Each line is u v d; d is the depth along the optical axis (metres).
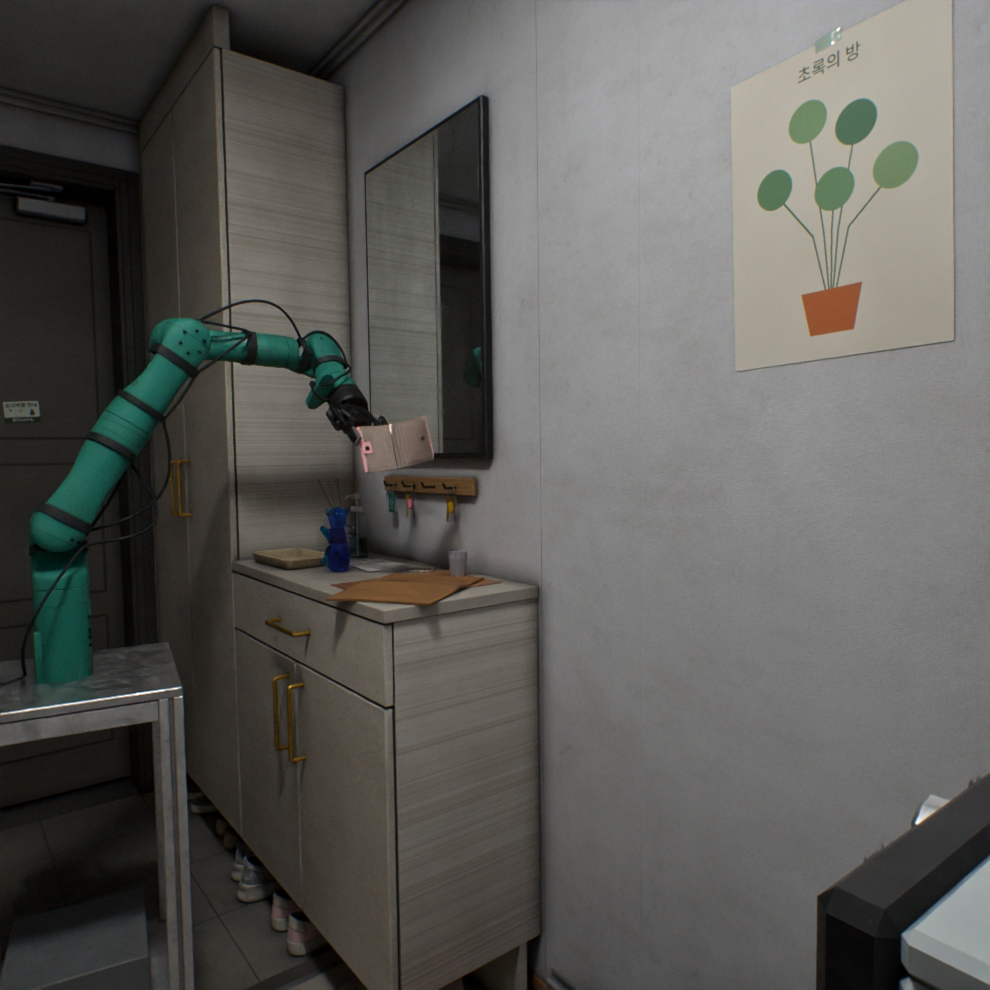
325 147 2.025
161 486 2.459
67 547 1.331
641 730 1.290
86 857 2.160
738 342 1.100
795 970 1.075
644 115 1.222
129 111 2.391
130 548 2.508
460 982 1.564
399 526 1.926
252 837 1.885
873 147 0.933
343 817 1.445
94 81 2.199
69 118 2.361
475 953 1.429
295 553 1.961
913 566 0.919
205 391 2.026
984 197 0.840
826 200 0.984
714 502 1.148
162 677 1.366
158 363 1.395
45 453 2.484
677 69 1.166
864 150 0.942
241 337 1.549
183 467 2.236
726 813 1.157
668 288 1.199
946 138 0.867
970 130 0.848
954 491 0.879
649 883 1.292
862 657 0.975
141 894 1.547
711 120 1.121
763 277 1.063
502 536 1.579
